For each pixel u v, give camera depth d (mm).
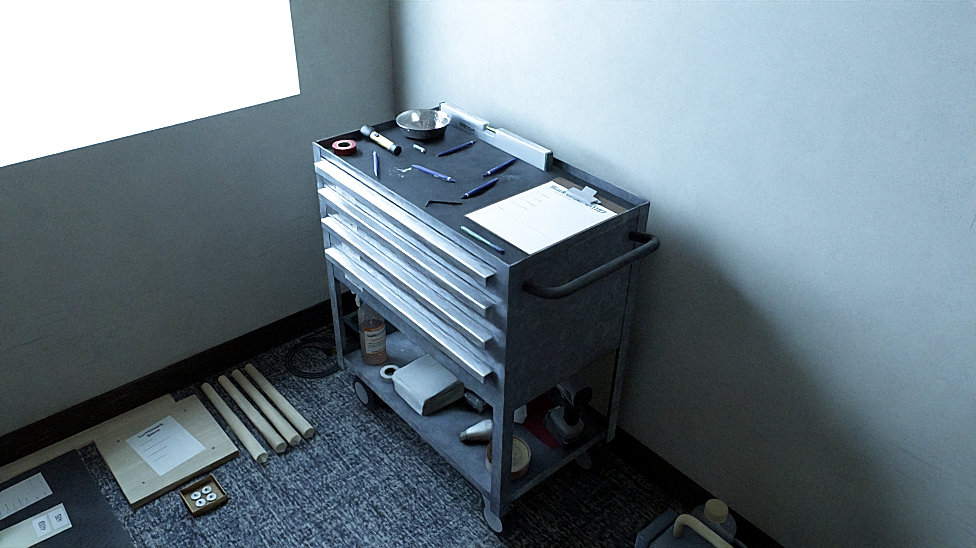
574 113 1993
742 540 2052
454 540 2079
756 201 1662
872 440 1648
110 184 2124
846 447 1706
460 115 2157
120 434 2351
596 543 2079
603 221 1743
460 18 2213
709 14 1591
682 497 2180
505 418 1777
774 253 1673
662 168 1832
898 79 1350
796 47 1473
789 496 1885
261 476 2253
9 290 2068
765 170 1618
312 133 2483
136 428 2374
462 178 1920
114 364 2371
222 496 2157
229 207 2399
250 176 2401
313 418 2458
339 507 2164
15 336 2132
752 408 1878
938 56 1288
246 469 2275
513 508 2173
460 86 2325
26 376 2202
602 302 1847
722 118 1655
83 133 2103
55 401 2294
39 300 2133
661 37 1703
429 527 2113
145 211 2224
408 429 2425
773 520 1955
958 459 1512
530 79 2077
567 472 2288
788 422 1807
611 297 1864
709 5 1584
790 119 1534
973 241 1348
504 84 2166
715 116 1667
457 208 1788
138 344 2396
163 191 2234
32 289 2107
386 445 2366
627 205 1816
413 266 1849
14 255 2037
